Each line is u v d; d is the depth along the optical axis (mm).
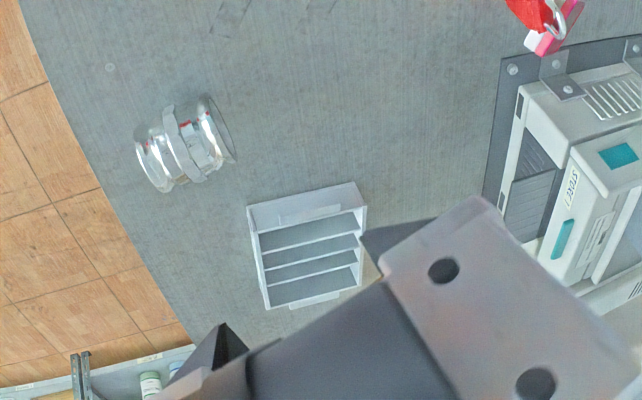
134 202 493
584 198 458
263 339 735
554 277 84
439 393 68
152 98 421
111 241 1709
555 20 418
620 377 61
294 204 539
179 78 415
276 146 497
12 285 1706
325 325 81
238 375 80
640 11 495
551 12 395
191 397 85
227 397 77
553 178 501
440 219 125
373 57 456
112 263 1784
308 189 550
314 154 518
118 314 1994
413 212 628
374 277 703
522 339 77
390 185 582
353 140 520
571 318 74
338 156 529
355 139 519
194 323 661
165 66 404
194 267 584
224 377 81
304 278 644
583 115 482
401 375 70
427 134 543
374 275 699
